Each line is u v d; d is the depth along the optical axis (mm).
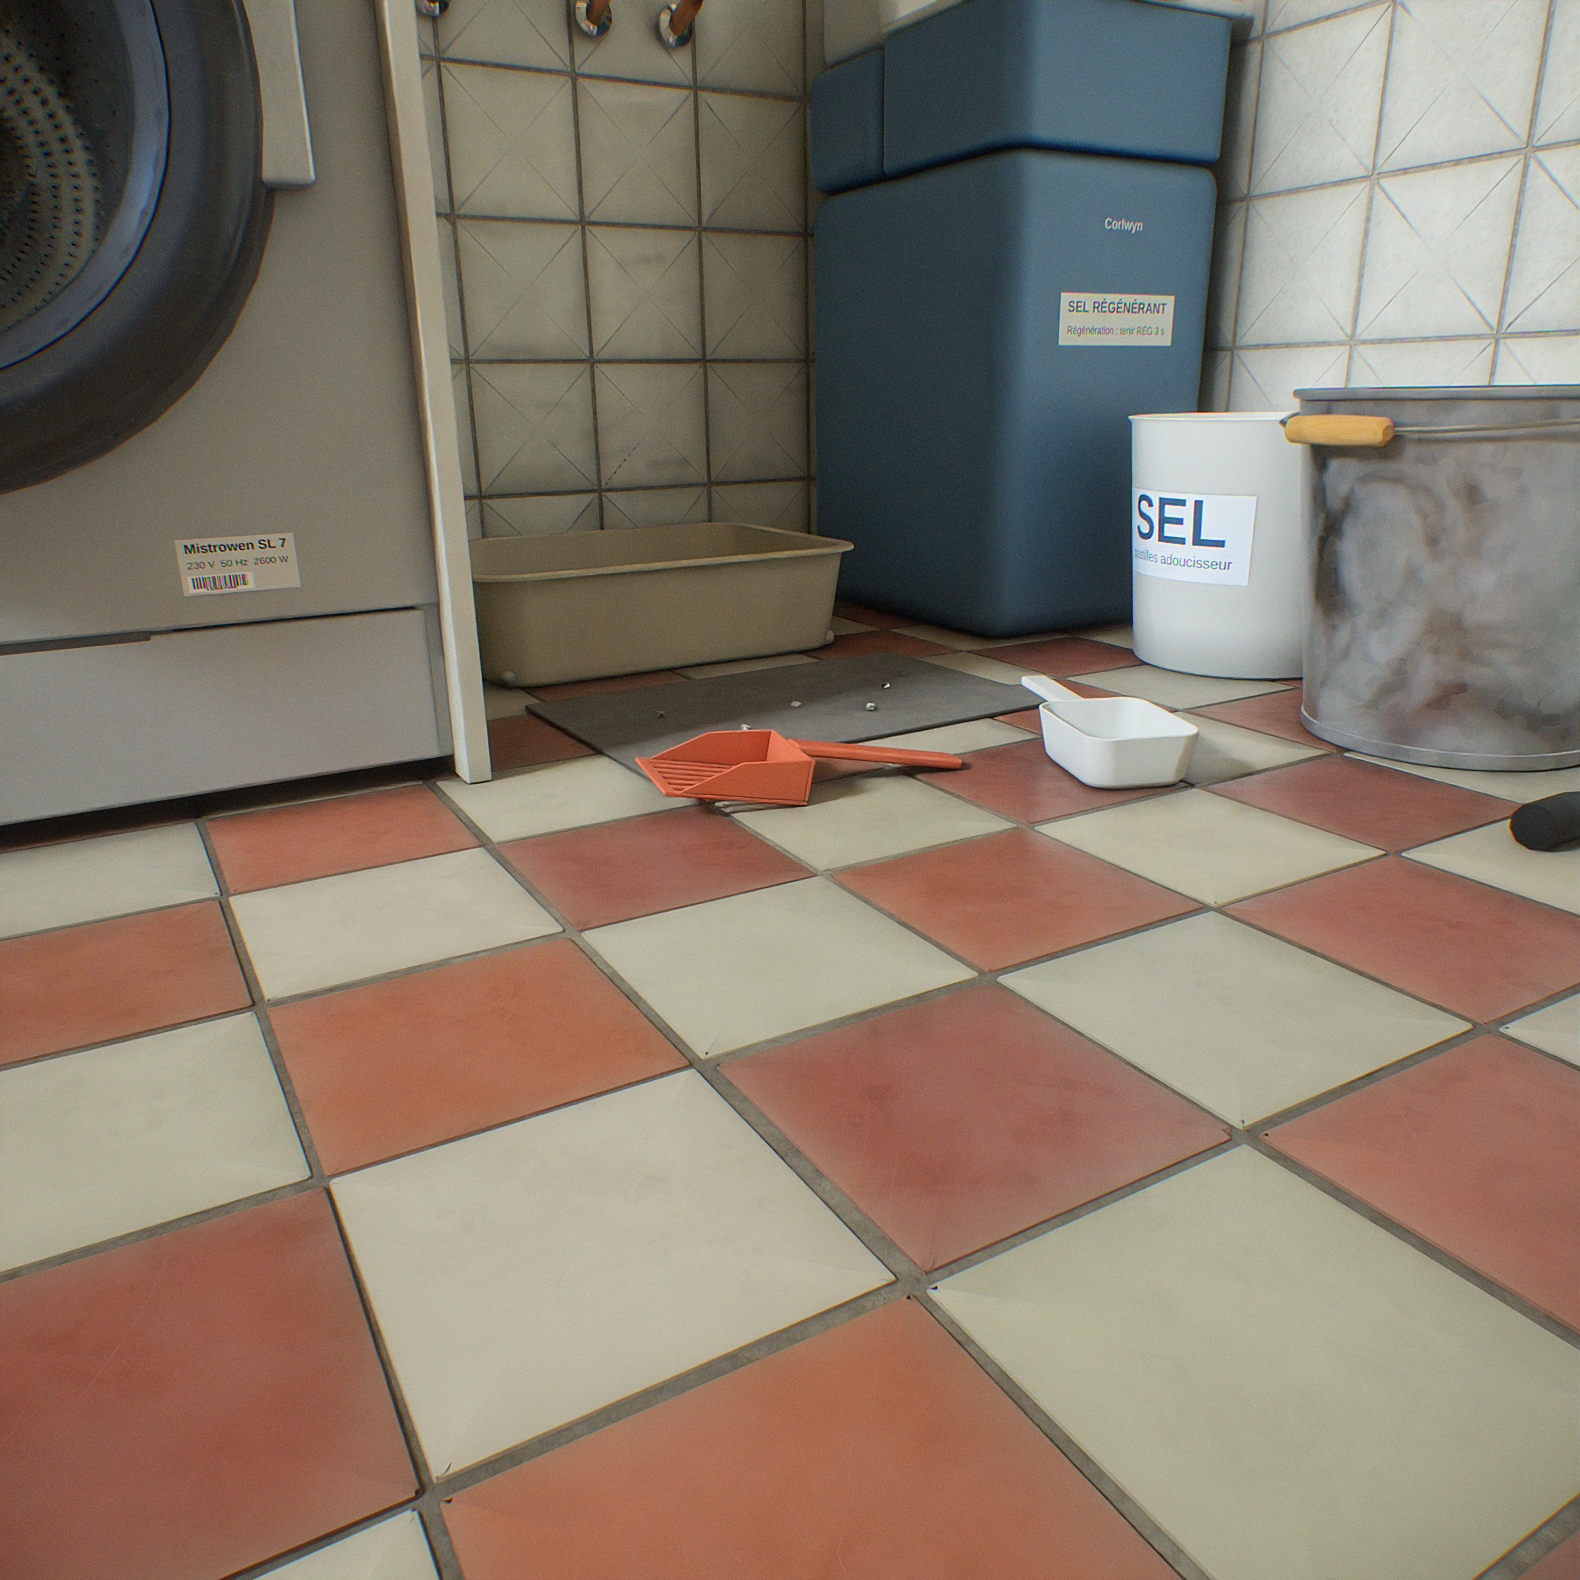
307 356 766
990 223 1199
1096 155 1221
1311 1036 518
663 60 1396
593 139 1382
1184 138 1252
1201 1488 307
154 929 642
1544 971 572
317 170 741
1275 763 890
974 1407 333
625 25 1366
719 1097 481
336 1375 347
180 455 746
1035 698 1069
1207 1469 312
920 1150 445
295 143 705
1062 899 661
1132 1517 301
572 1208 416
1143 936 614
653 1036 526
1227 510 1087
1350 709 907
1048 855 723
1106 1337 356
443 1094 486
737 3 1420
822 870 708
